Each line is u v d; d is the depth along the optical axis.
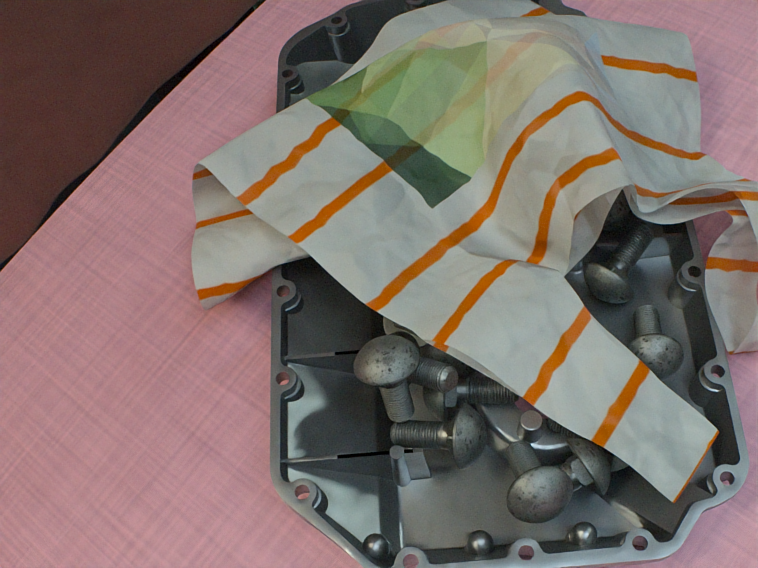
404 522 0.441
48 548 0.479
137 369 0.513
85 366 0.522
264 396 0.489
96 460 0.494
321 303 0.466
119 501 0.481
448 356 0.437
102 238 0.559
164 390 0.503
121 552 0.469
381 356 0.392
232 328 0.511
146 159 0.580
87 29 0.527
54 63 0.517
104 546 0.472
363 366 0.395
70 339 0.532
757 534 0.408
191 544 0.463
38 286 0.555
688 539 0.414
